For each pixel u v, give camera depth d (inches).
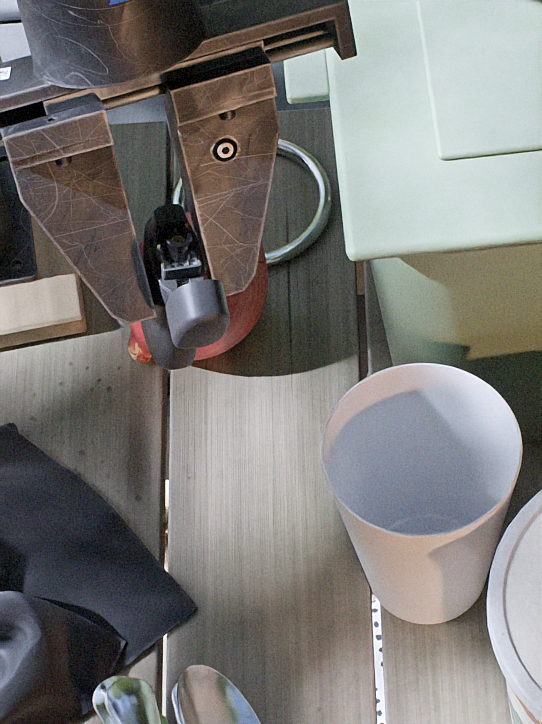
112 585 37.39
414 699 35.73
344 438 34.56
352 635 36.47
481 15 33.60
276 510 38.02
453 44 33.32
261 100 25.79
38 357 40.47
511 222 31.44
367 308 40.37
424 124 32.66
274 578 37.24
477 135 32.23
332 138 42.75
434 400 34.88
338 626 36.59
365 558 34.66
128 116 46.30
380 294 34.67
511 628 31.56
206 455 38.82
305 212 41.76
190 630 36.83
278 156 42.63
